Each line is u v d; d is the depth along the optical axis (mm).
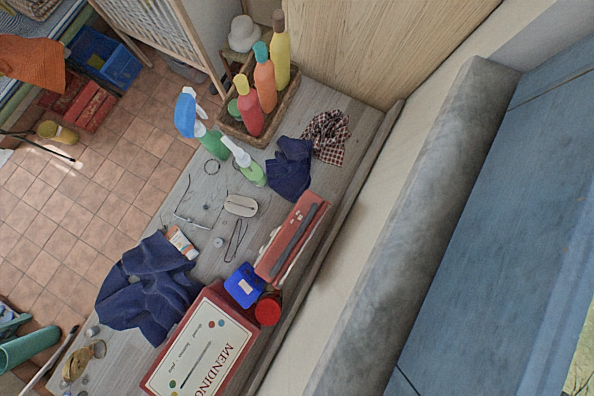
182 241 430
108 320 400
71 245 1283
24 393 912
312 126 452
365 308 173
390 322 171
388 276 177
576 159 114
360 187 400
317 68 483
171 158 1350
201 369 336
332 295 265
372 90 458
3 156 1405
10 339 1176
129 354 423
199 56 957
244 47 948
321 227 449
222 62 1099
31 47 1004
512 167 149
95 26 1467
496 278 121
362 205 344
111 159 1367
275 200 463
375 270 178
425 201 186
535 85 168
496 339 106
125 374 417
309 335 268
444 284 152
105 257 1260
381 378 164
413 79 384
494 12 248
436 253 178
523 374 92
